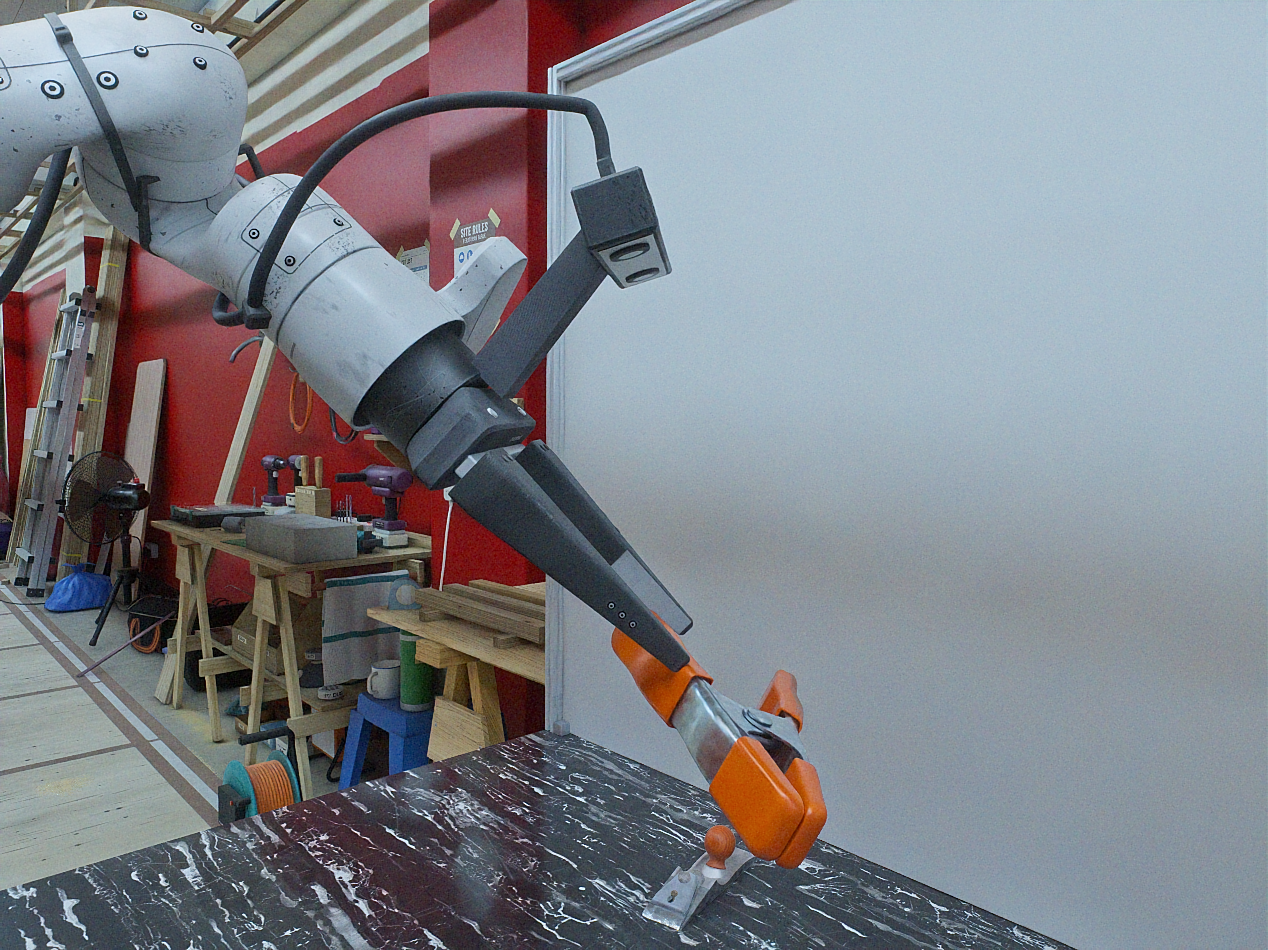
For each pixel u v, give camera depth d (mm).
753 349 1041
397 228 3136
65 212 6408
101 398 5766
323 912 842
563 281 399
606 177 346
